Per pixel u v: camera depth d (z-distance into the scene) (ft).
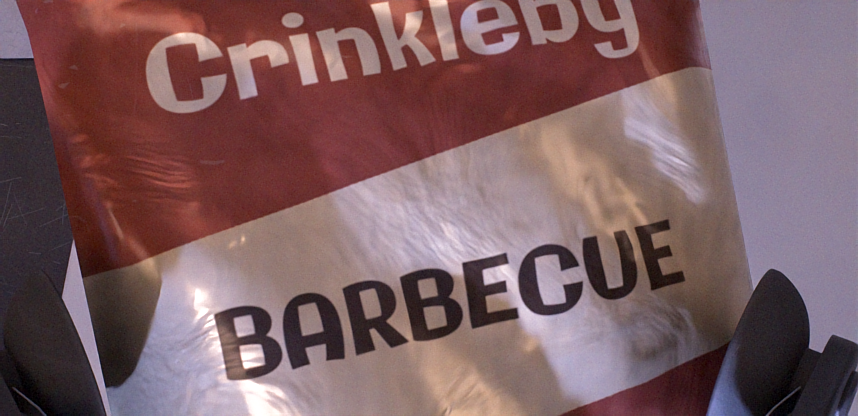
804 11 2.017
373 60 0.929
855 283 1.866
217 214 0.889
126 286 0.893
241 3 0.942
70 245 2.741
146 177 0.895
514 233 0.910
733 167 1.912
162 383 0.887
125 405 0.910
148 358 0.891
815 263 1.871
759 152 1.924
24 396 0.830
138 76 0.917
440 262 0.907
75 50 0.927
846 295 1.858
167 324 0.882
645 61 0.959
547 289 0.909
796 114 1.952
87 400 0.822
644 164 0.951
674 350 0.933
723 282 0.969
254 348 0.869
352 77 0.922
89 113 0.914
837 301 1.853
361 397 0.873
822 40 2.002
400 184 0.909
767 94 1.959
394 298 0.899
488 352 0.914
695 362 0.940
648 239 0.941
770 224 1.885
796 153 1.929
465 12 0.947
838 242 1.886
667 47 0.975
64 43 0.929
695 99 0.975
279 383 0.865
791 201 1.901
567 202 0.919
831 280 1.864
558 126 0.940
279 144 0.913
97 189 0.904
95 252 0.910
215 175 0.902
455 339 0.909
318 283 0.887
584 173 0.936
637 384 0.917
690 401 0.935
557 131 0.938
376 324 0.890
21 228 2.743
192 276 0.875
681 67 0.978
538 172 0.919
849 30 2.014
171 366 0.883
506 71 0.941
